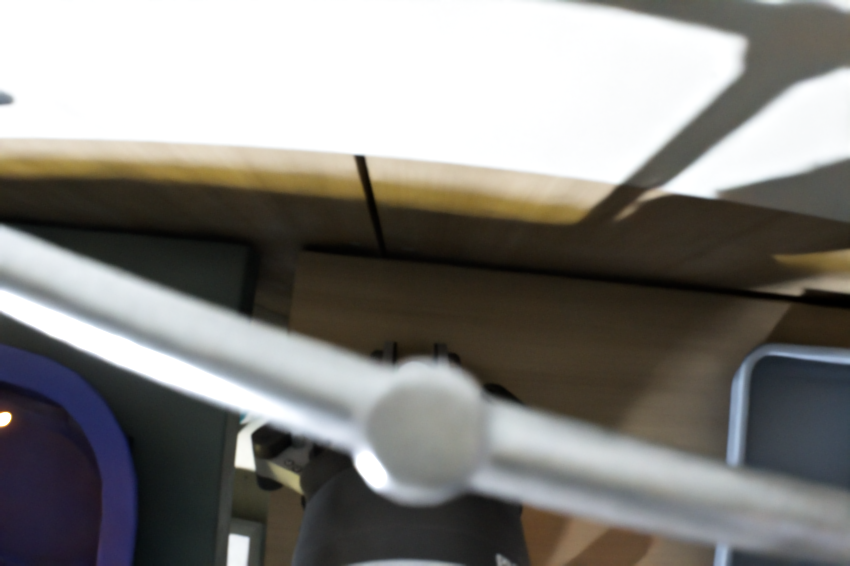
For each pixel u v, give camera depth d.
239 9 0.080
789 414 0.291
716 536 0.052
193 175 0.206
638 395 0.297
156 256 0.309
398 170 0.182
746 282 0.290
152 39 0.089
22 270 0.055
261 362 0.054
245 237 0.315
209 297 0.305
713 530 0.052
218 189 0.223
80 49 0.092
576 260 0.286
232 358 0.054
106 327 0.054
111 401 0.293
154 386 0.295
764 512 0.051
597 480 0.052
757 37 0.070
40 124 0.131
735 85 0.084
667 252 0.247
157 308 0.056
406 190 0.202
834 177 0.111
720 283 0.301
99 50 0.093
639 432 0.293
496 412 0.055
